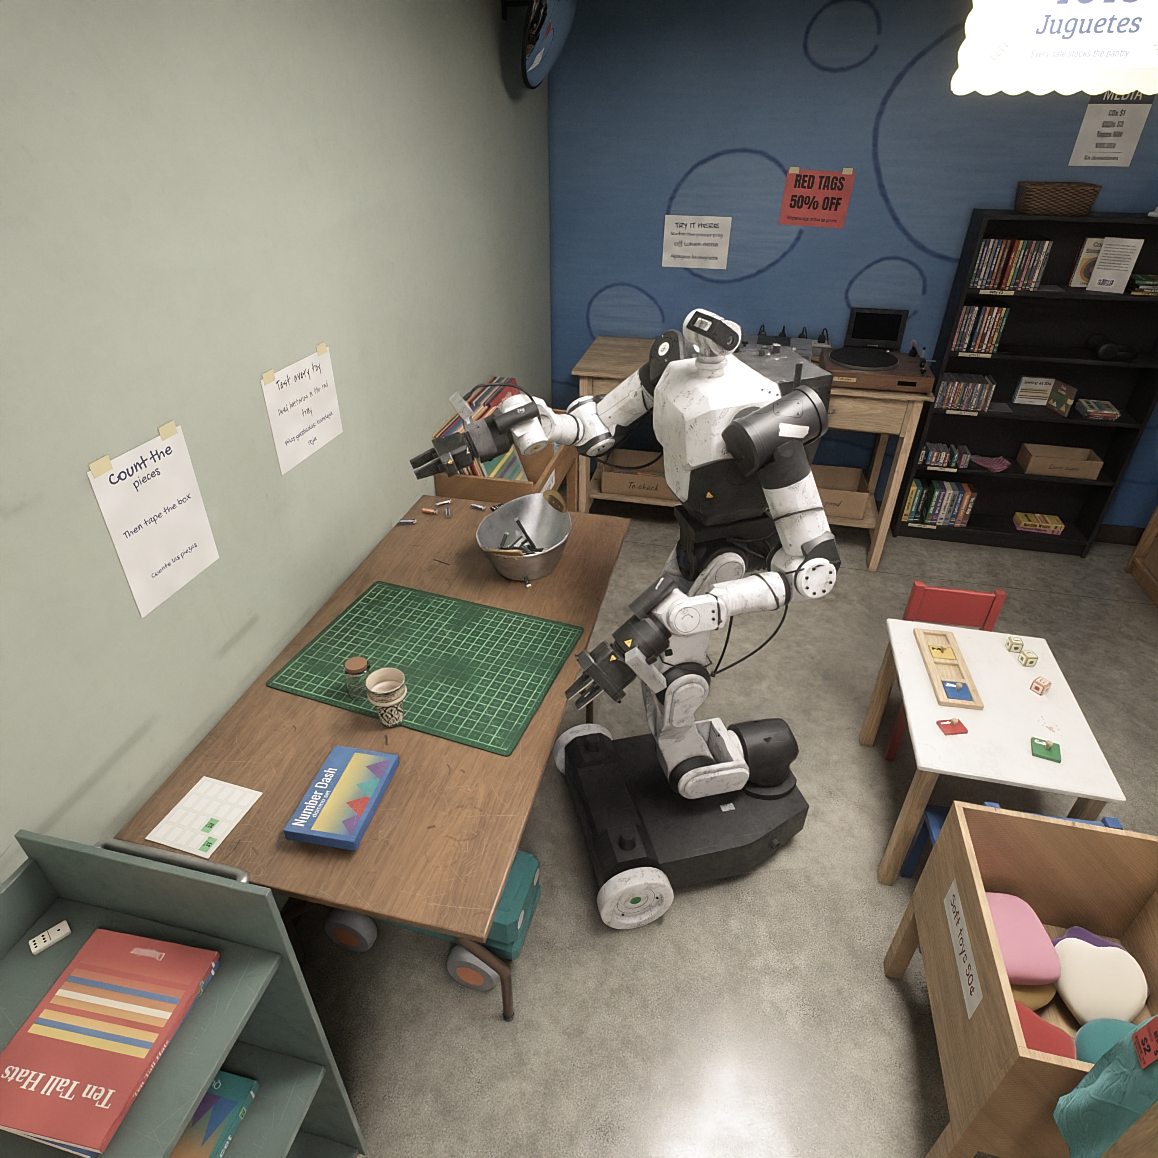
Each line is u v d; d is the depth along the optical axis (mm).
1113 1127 903
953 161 2958
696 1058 1665
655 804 2061
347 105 1689
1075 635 2994
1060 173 2898
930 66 2816
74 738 1169
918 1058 1665
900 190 3052
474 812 1318
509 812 1318
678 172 3208
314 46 1541
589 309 3618
